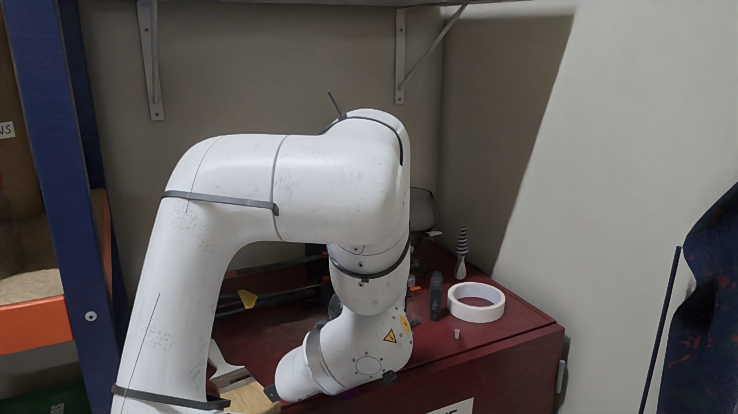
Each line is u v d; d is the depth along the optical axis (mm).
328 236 357
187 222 344
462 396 736
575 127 750
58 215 433
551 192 813
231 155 355
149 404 306
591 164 734
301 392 558
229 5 822
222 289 909
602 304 751
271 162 348
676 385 633
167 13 786
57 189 427
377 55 962
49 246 561
